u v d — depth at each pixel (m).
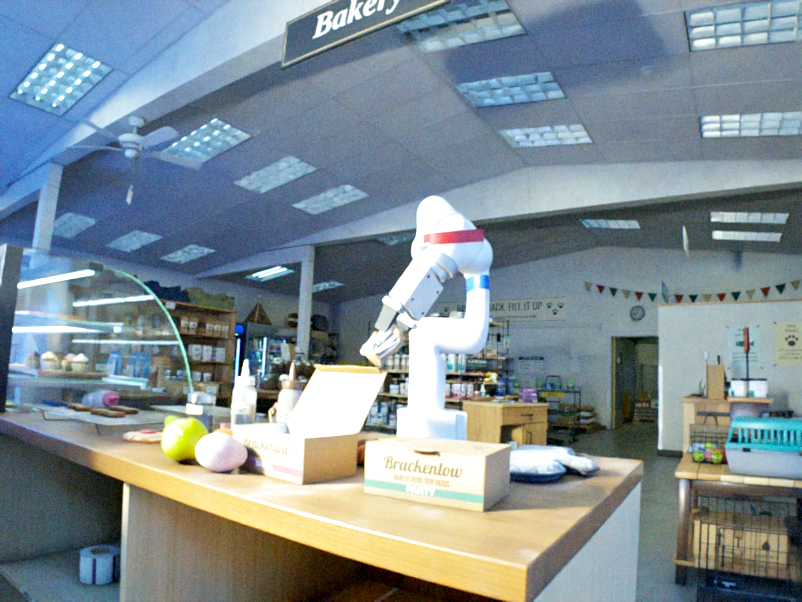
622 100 5.051
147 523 0.856
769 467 2.337
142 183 7.097
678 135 5.551
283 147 6.483
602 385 11.142
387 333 0.905
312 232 9.616
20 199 6.382
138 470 0.787
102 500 1.446
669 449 7.039
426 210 1.101
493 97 5.563
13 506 1.241
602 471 0.905
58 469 1.348
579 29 4.039
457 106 5.817
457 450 0.659
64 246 9.263
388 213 8.745
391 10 2.142
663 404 7.174
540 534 0.525
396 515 0.589
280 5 3.588
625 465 0.972
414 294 0.912
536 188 7.295
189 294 8.385
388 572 1.300
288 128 6.050
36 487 1.294
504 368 12.512
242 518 0.639
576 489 0.751
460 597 1.180
